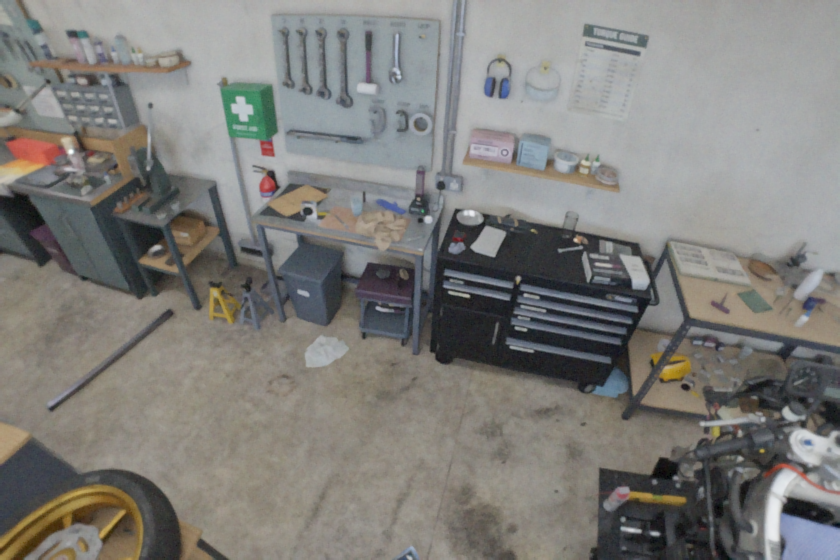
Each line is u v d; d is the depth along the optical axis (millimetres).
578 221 2302
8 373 2251
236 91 2153
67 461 1877
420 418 2306
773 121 1685
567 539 1788
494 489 1994
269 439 2131
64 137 2834
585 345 2174
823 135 1656
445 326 2338
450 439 2211
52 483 1620
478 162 2042
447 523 1849
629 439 2217
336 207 2354
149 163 2302
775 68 1556
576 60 1789
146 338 2583
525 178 2227
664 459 1774
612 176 1938
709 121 1777
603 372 2272
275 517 1806
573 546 1760
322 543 1734
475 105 2048
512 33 1788
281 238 2948
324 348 2599
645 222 2195
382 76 2029
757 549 911
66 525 1151
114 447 1968
